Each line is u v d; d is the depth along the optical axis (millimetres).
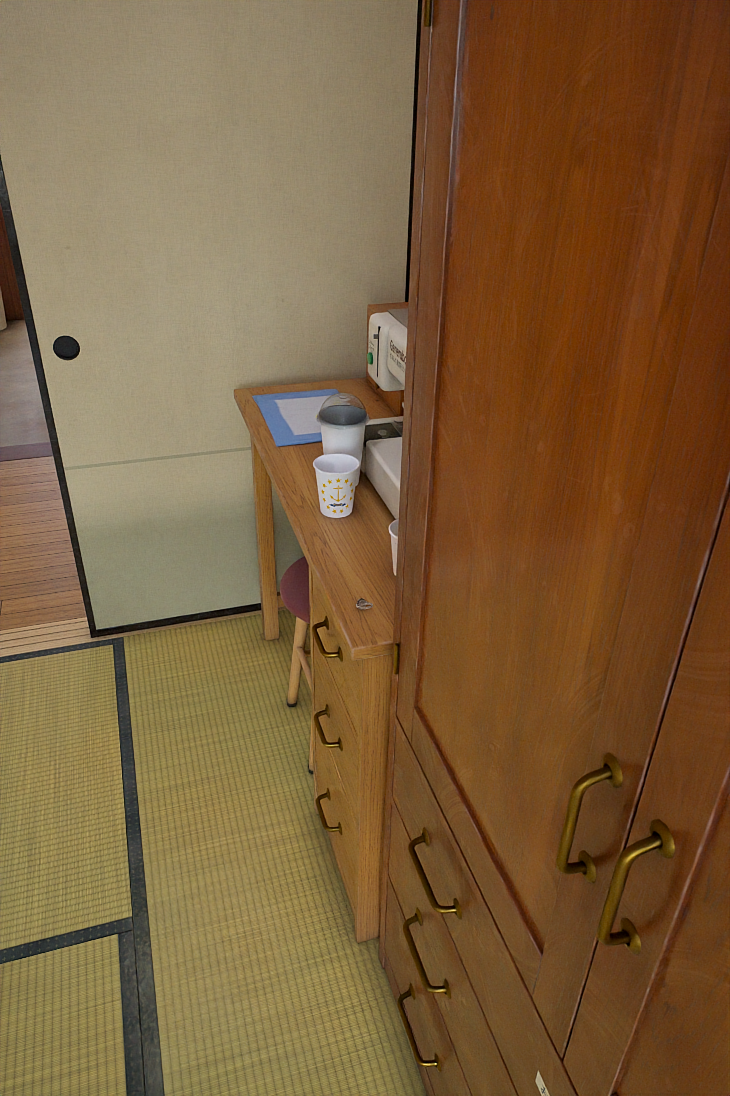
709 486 446
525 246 613
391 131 1810
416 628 989
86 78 1590
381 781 1296
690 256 443
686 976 547
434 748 991
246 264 1865
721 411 428
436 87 710
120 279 1800
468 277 718
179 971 1463
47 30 1533
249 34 1634
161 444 2028
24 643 2231
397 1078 1321
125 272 1796
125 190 1712
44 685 2091
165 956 1486
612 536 556
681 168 440
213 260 1838
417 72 1761
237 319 1924
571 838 613
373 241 1925
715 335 425
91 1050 1347
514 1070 881
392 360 1403
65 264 1751
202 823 1738
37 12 1515
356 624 1161
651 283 478
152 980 1448
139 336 1876
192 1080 1312
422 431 869
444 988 1083
